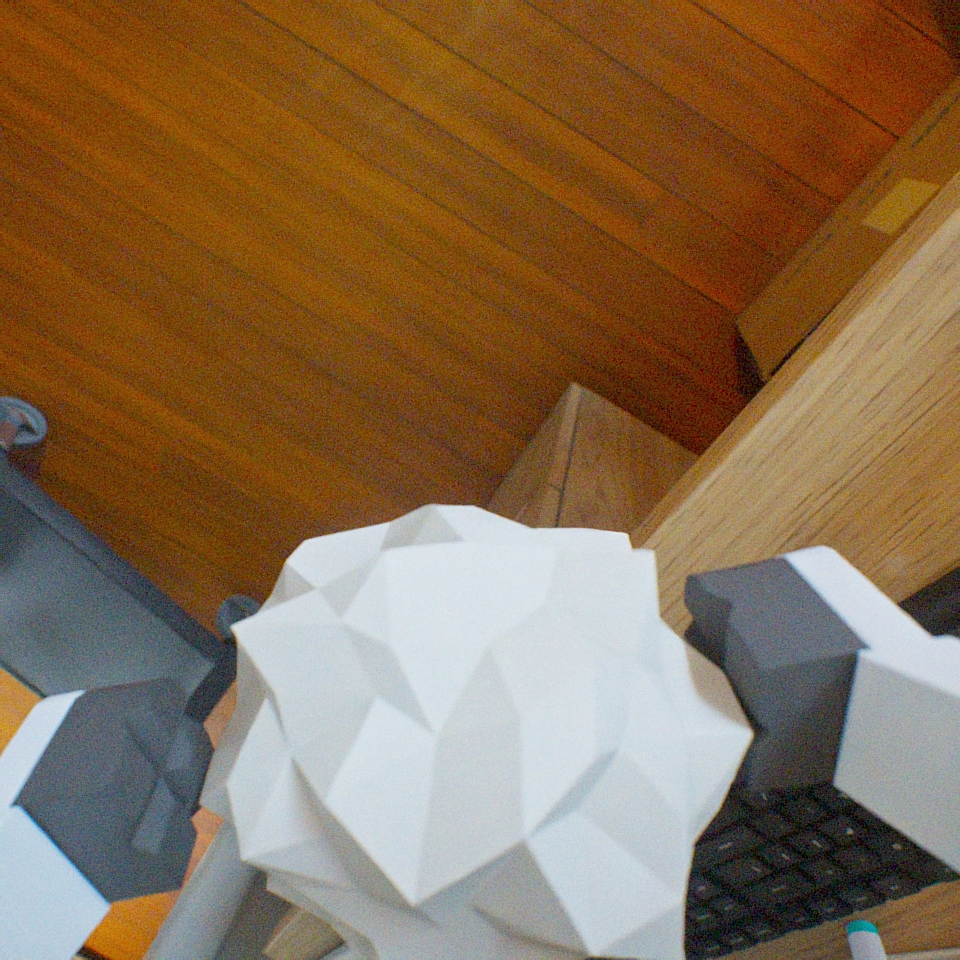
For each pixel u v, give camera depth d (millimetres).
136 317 1135
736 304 879
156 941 1292
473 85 823
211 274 1054
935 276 195
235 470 1263
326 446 1177
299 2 823
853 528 244
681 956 58
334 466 1197
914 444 222
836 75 729
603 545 71
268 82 882
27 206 1074
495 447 1089
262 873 1429
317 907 72
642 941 55
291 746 59
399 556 58
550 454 773
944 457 222
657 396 974
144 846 64
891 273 202
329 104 877
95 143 988
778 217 814
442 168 883
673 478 860
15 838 58
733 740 58
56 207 1062
